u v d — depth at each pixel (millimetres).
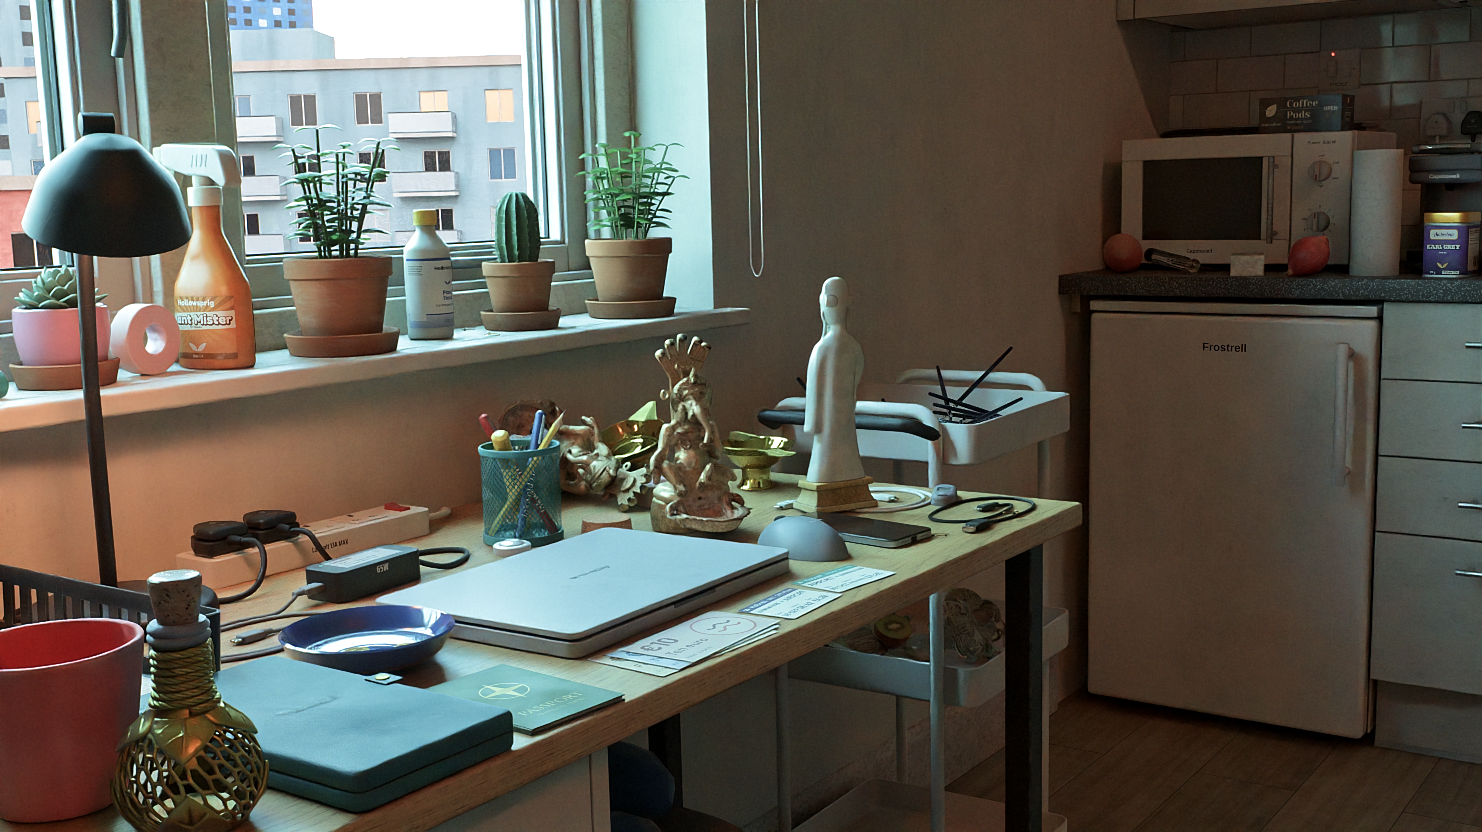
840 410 1686
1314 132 3075
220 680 1074
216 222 1573
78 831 888
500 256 1949
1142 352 3104
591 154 2076
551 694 1095
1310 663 2999
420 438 1781
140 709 1017
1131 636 3201
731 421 2278
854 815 2510
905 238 2660
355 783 898
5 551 1384
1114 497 3180
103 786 911
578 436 1819
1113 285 3116
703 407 1609
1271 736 3094
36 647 964
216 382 1500
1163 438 3104
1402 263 3286
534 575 1368
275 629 1281
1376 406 2886
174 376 1529
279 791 940
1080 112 3218
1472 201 2997
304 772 921
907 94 2633
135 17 1611
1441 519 2842
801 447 2142
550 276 1958
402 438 1758
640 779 1556
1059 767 2958
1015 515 1653
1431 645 2882
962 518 1657
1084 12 3201
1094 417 3181
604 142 2218
